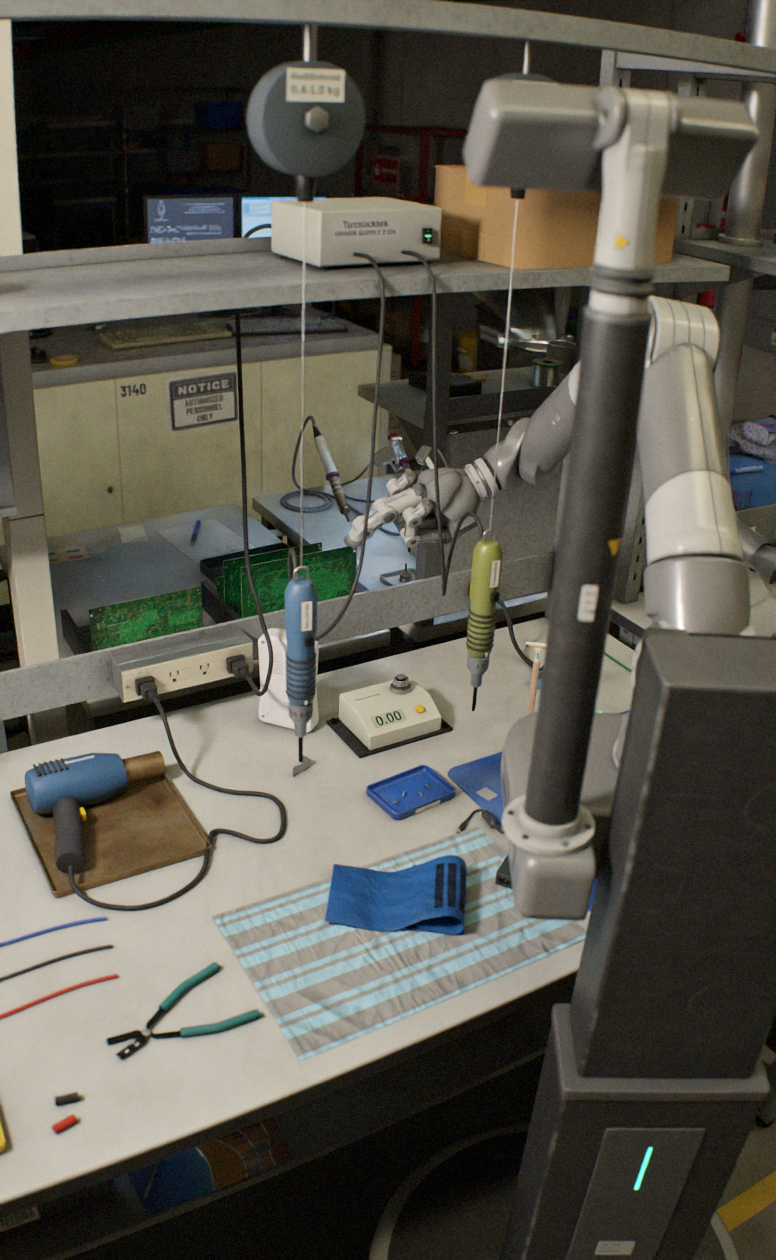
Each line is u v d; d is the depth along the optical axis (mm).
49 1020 1144
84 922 1283
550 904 993
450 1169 1669
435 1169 1669
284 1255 1775
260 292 1185
